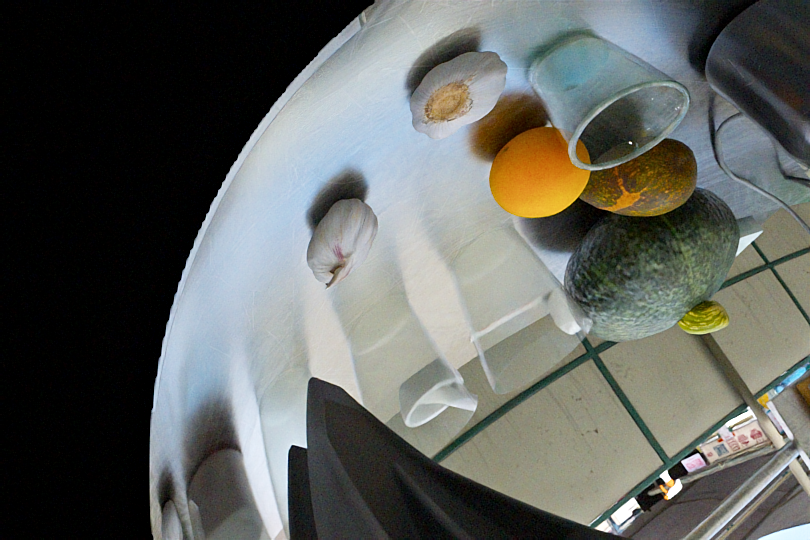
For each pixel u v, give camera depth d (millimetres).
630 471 1768
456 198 198
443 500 77
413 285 245
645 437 1830
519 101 151
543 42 109
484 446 1454
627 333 432
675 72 207
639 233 339
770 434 2117
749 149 415
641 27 138
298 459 60
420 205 173
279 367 144
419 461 77
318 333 172
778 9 138
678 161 264
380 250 174
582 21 108
